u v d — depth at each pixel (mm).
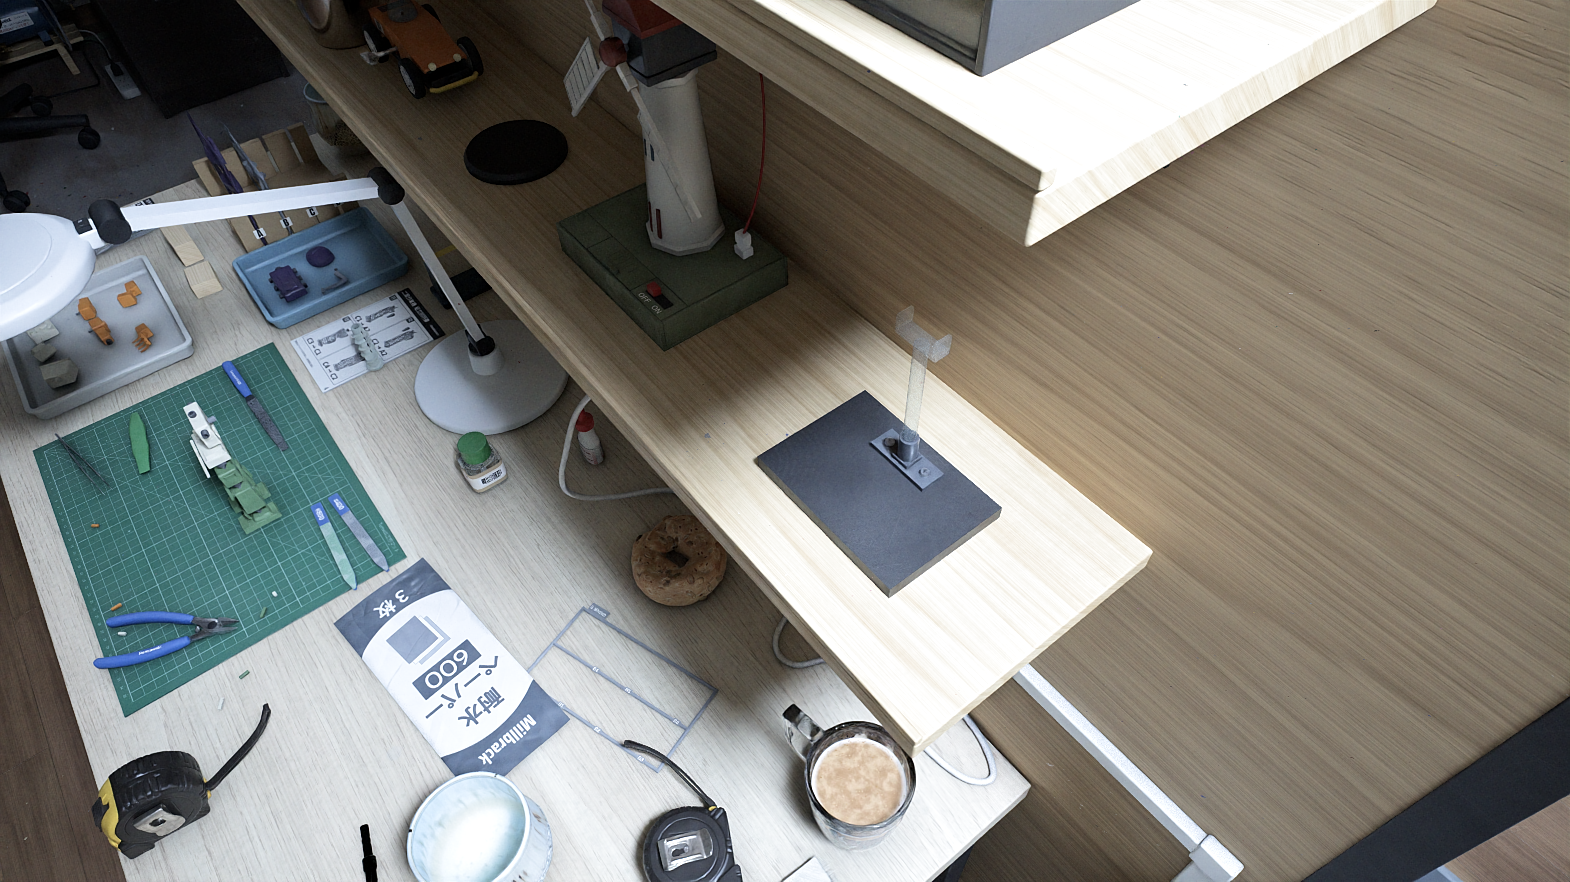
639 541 887
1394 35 284
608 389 577
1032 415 519
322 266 1185
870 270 577
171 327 1123
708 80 620
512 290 628
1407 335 327
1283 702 471
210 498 960
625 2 494
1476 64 271
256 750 792
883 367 582
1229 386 400
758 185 587
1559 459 307
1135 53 233
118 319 1135
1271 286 360
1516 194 279
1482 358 310
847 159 540
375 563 905
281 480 972
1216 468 429
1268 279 360
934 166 220
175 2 2589
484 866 716
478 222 686
